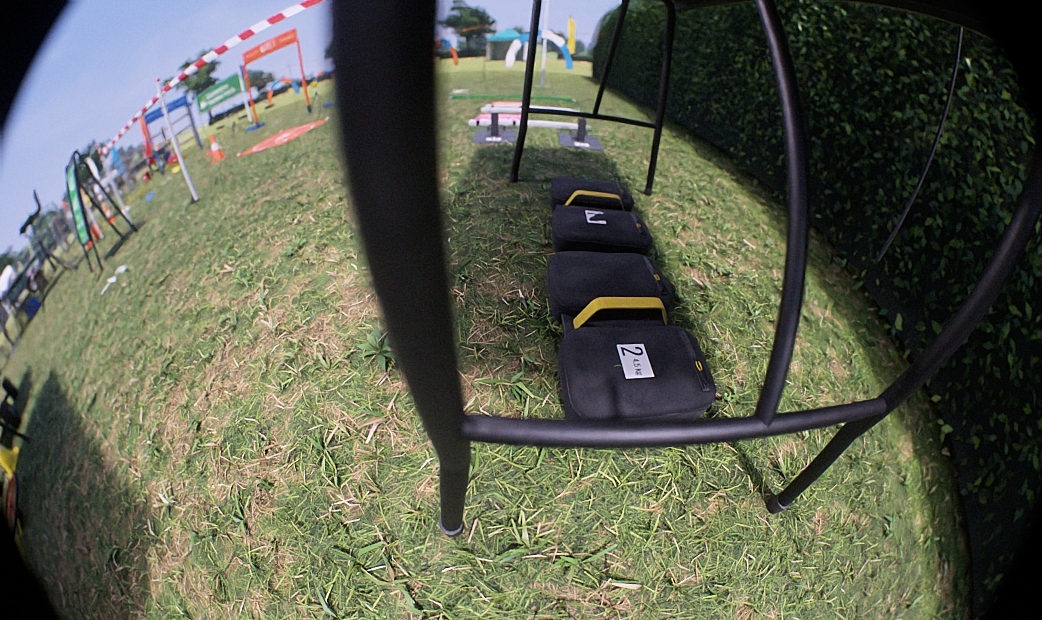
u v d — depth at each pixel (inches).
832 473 13.40
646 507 13.91
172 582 5.96
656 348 17.91
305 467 14.23
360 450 14.83
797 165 4.98
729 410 17.75
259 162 58.77
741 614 8.80
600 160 48.85
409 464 15.26
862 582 6.96
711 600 9.82
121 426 11.41
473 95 99.14
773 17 3.93
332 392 17.85
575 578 11.44
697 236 32.95
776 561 10.45
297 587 9.41
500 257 27.90
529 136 57.69
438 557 12.01
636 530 13.08
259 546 10.31
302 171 46.66
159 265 28.69
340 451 15.26
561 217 28.74
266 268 26.77
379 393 18.13
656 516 13.52
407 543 12.32
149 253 32.05
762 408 6.35
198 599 6.24
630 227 27.87
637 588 10.93
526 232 30.97
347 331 21.41
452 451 6.78
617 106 103.40
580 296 21.25
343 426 15.74
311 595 9.33
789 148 5.07
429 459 15.47
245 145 90.27
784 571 9.86
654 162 35.04
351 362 19.56
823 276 29.39
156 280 25.17
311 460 14.59
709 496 13.97
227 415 15.39
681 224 34.03
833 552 9.52
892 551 7.22
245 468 13.26
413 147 2.09
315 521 12.22
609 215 28.79
